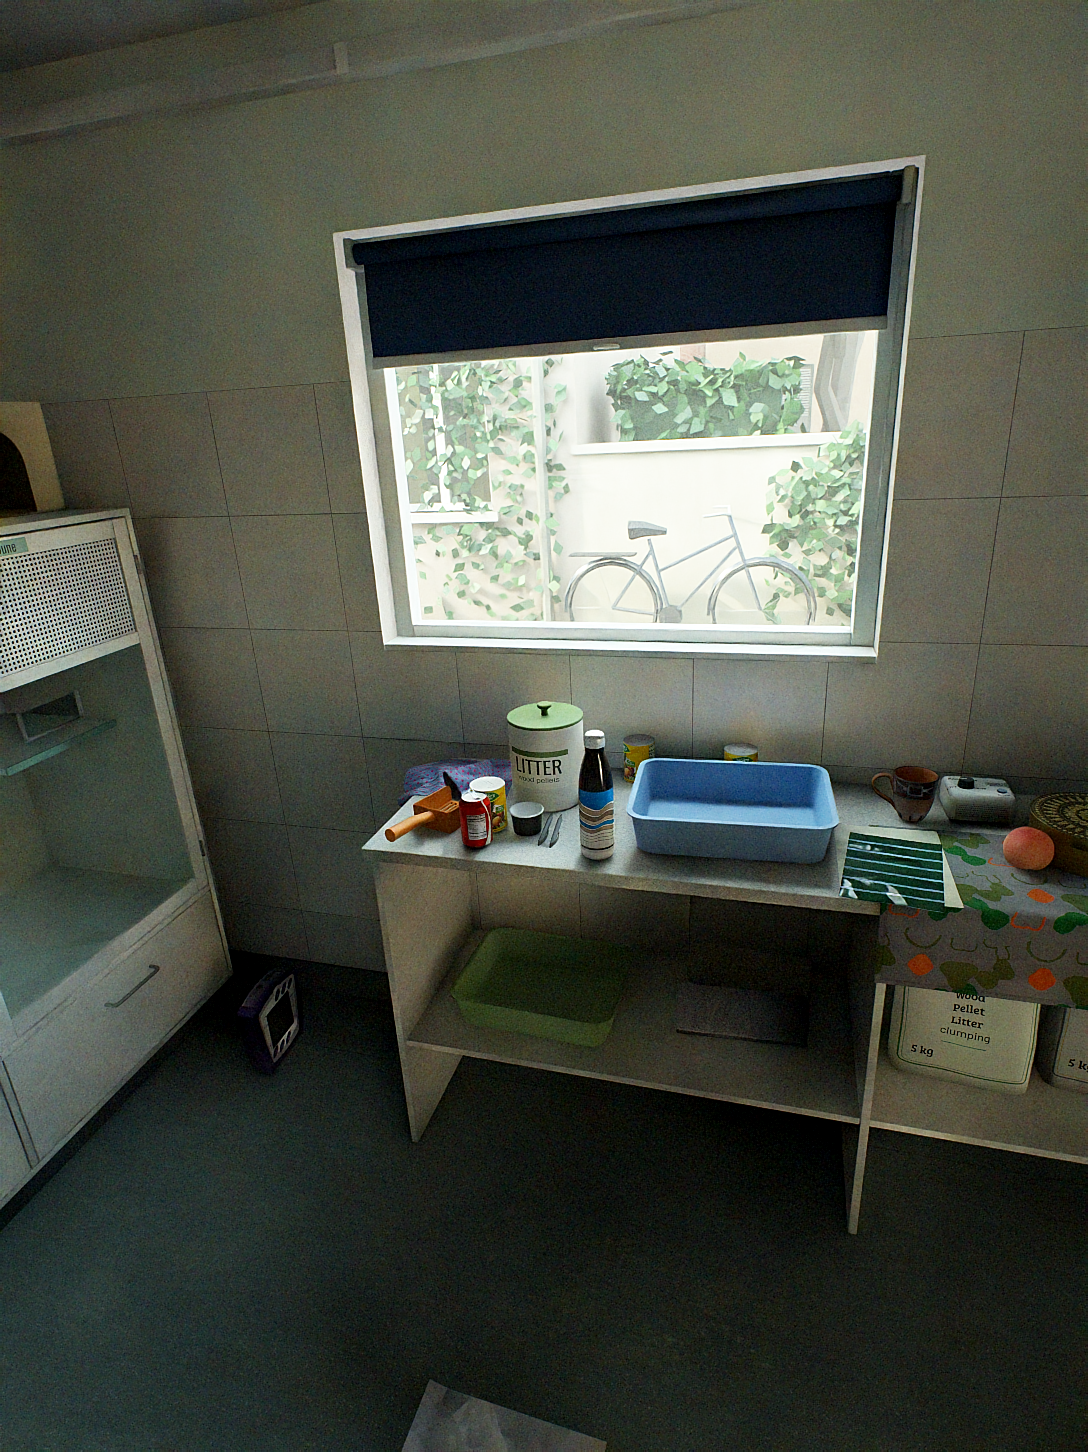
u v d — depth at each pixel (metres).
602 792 1.564
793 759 1.920
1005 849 1.514
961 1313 1.601
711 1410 1.467
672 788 1.864
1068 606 1.646
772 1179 1.901
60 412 2.138
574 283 1.738
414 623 2.171
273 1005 2.283
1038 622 1.672
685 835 1.596
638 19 1.470
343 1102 2.186
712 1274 1.699
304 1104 2.187
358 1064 2.315
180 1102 2.216
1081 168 1.403
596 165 1.602
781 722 1.896
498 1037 1.938
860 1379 1.501
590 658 1.971
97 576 1.993
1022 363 1.524
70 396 2.113
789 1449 1.406
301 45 1.671
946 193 1.466
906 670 1.778
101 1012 2.065
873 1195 1.849
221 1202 1.919
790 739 1.905
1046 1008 1.767
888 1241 1.746
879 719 1.831
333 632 2.145
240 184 1.804
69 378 2.095
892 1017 1.788
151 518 2.176
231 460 2.050
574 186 1.625
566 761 1.798
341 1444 1.448
